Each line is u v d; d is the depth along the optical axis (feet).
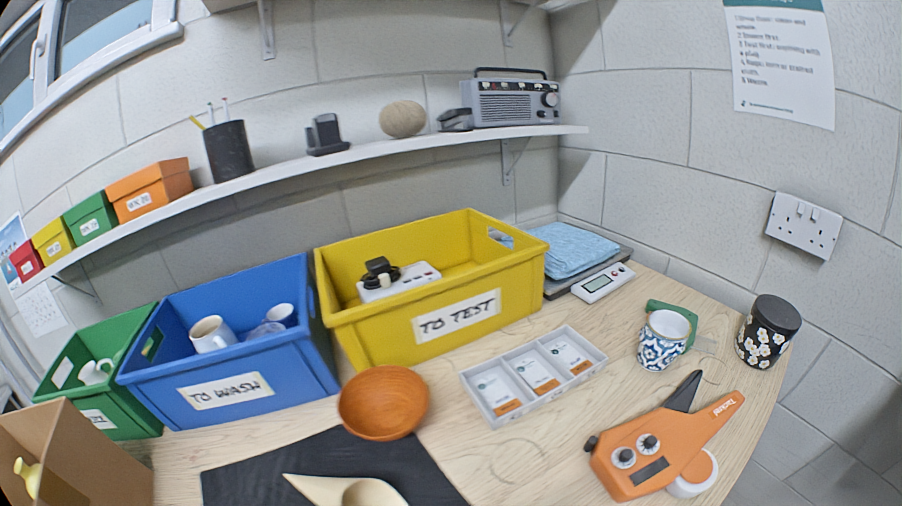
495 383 1.262
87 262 0.969
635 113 1.774
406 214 2.204
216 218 1.520
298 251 1.905
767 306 0.951
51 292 0.724
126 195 0.808
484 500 0.759
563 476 0.803
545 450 0.923
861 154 0.416
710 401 0.904
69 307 0.879
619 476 0.658
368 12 1.431
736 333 1.212
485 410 1.066
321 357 1.164
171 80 0.993
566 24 1.890
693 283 1.763
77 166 0.736
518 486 0.797
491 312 1.536
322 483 0.712
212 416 0.959
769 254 1.158
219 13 0.952
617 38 1.579
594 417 1.020
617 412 1.015
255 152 1.508
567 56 2.067
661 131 1.646
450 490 0.805
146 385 0.733
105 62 0.562
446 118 1.714
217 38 1.039
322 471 0.859
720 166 1.338
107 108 0.763
